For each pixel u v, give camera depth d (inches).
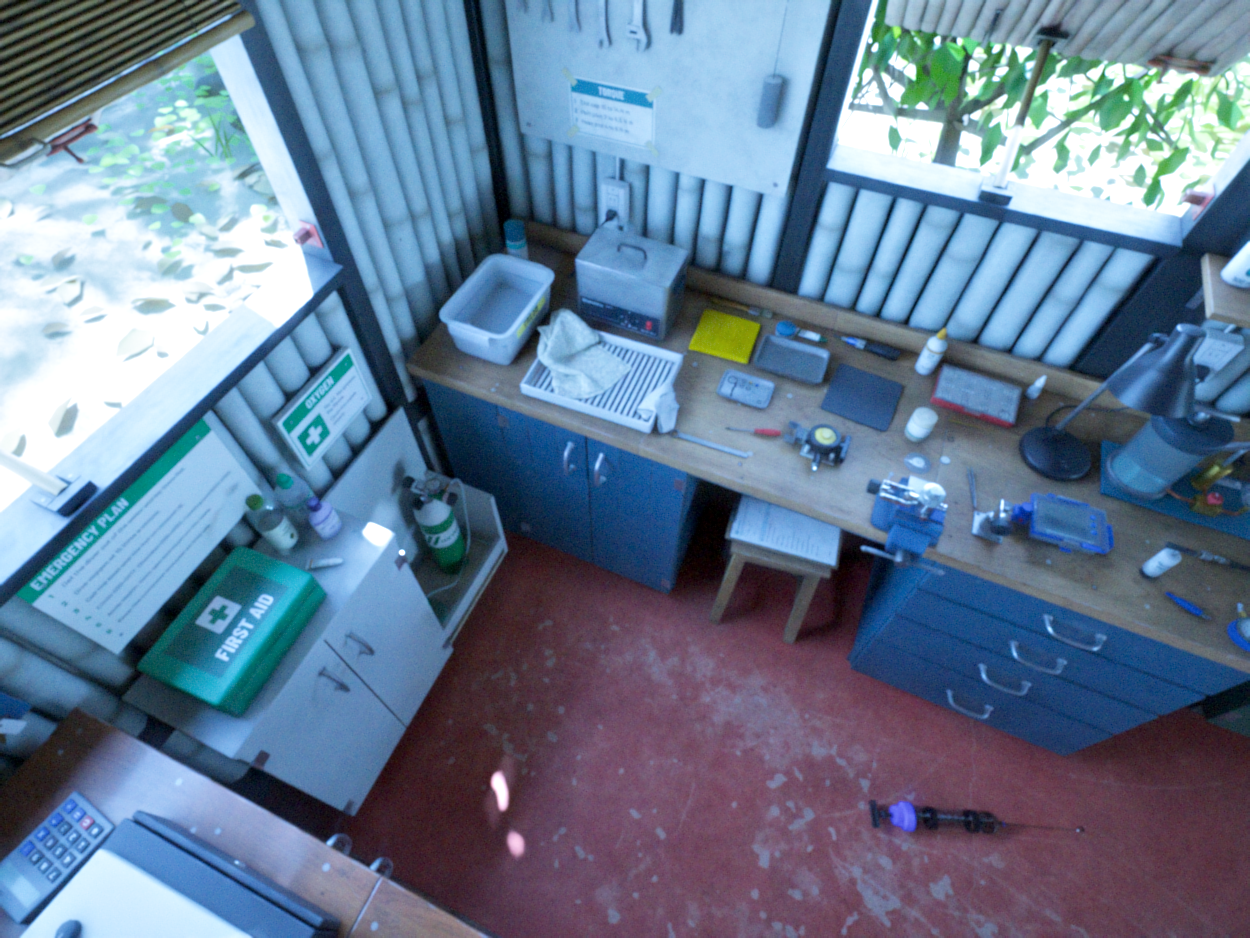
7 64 33.26
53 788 46.31
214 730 53.24
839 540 76.57
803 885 74.70
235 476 57.46
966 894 74.43
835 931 72.35
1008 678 72.15
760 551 75.94
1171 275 59.59
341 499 72.11
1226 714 80.06
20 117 34.41
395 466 79.86
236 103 50.91
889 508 62.33
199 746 66.34
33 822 45.14
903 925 72.73
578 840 77.01
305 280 59.41
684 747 82.89
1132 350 65.98
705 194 72.82
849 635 91.43
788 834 77.54
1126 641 59.75
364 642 62.05
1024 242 63.00
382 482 78.40
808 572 75.00
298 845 44.32
